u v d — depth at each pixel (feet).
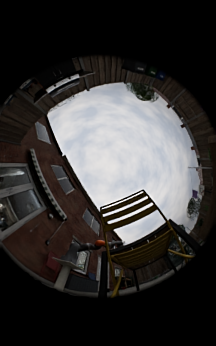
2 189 2.224
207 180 3.061
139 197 1.826
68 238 6.360
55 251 3.678
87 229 10.844
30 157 7.116
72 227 8.302
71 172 18.339
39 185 7.167
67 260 1.477
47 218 5.812
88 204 17.545
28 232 2.862
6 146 3.033
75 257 1.865
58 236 5.440
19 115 2.287
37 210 5.296
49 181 9.355
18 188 4.160
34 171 7.184
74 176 18.387
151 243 0.675
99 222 16.765
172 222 1.337
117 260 0.715
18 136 4.191
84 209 14.408
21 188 4.535
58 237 5.341
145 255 0.713
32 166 7.086
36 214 4.909
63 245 5.025
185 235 0.593
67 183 14.502
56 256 3.227
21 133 4.288
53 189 9.387
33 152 7.328
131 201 1.838
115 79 3.371
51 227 5.513
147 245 0.680
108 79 3.278
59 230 6.157
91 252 7.238
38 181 7.269
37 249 2.379
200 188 4.681
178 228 0.982
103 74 2.400
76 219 10.220
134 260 0.735
